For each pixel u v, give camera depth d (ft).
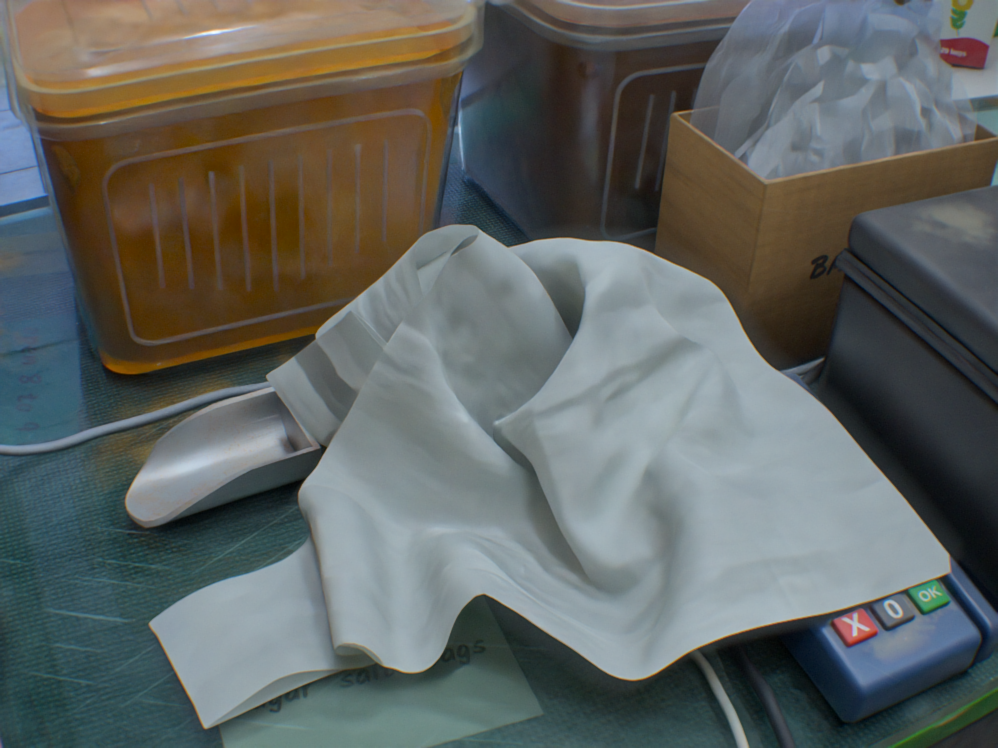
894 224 1.629
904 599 1.444
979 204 1.700
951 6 3.098
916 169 1.863
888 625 1.399
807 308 1.931
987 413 1.478
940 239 1.603
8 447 1.705
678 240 1.983
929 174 1.886
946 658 1.386
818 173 1.763
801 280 1.883
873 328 1.665
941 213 1.667
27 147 9.238
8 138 9.381
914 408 1.617
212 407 1.725
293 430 1.738
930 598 1.434
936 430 1.582
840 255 1.706
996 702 1.509
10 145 9.272
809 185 1.767
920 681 1.387
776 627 1.493
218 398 1.858
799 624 1.438
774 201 1.751
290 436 1.764
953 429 1.548
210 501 1.617
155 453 1.702
